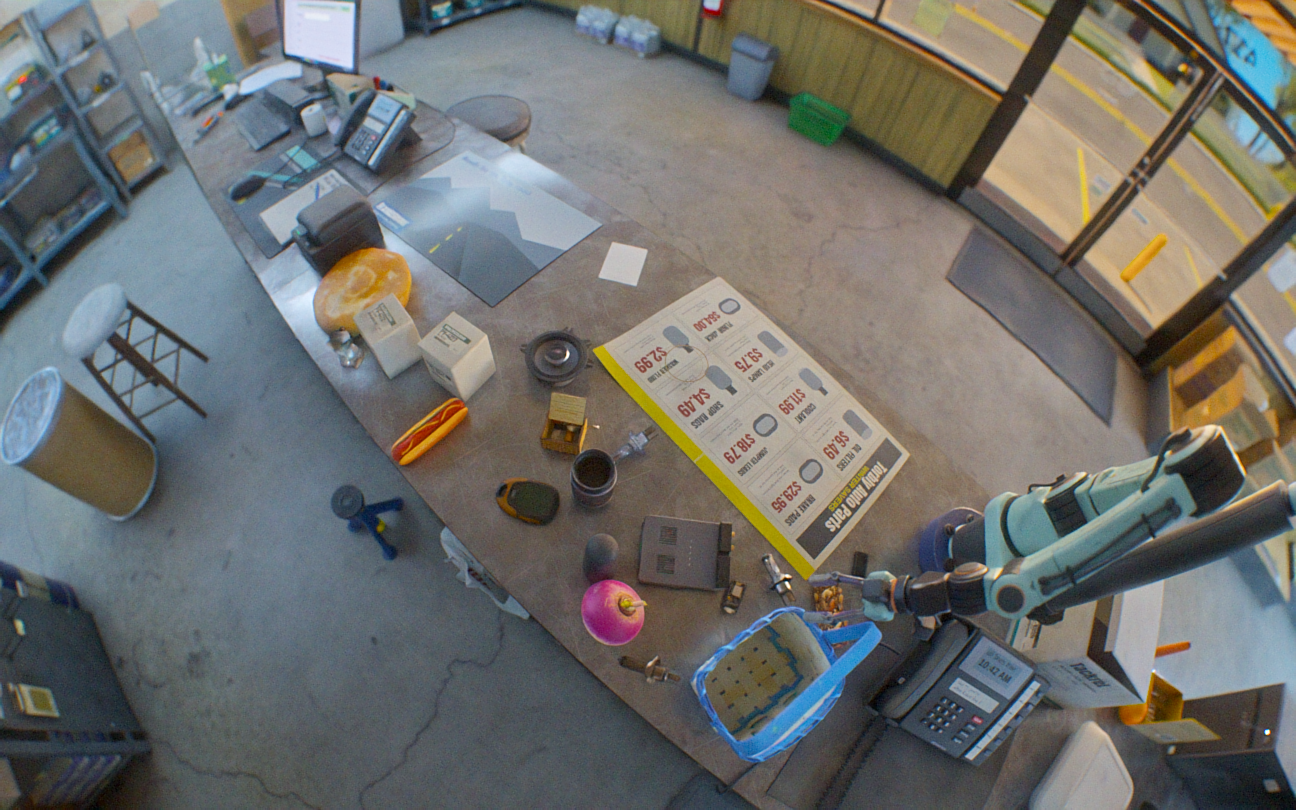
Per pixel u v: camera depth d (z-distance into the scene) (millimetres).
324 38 1165
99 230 2332
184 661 1294
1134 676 444
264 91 1268
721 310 960
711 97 3353
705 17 3147
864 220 2778
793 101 3032
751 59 3100
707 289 984
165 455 1661
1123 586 403
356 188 1071
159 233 2315
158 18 1942
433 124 1232
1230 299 1722
